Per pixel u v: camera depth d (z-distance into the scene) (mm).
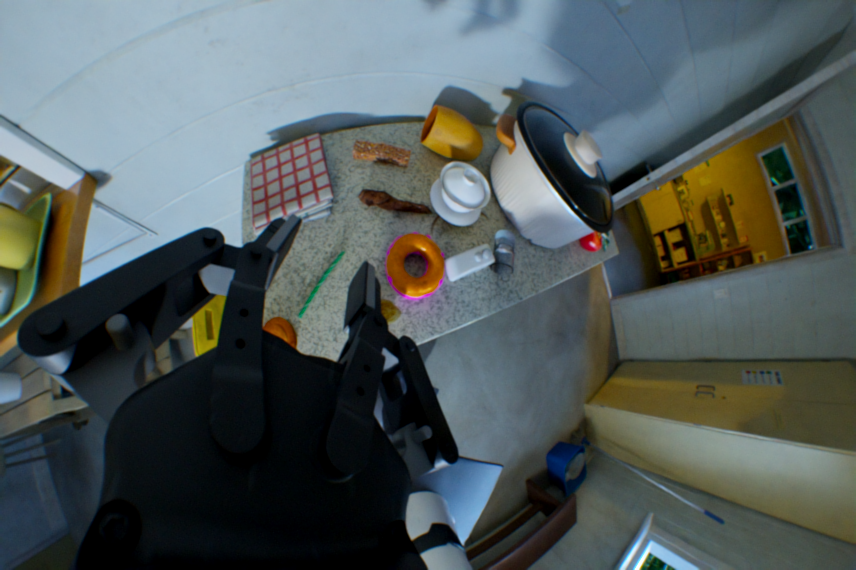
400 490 50
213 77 132
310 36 163
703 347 884
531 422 1372
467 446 1219
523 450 1325
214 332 489
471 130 341
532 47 255
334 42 188
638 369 1439
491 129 479
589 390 1603
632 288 2145
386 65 264
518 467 1296
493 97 397
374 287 109
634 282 2196
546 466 1367
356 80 273
